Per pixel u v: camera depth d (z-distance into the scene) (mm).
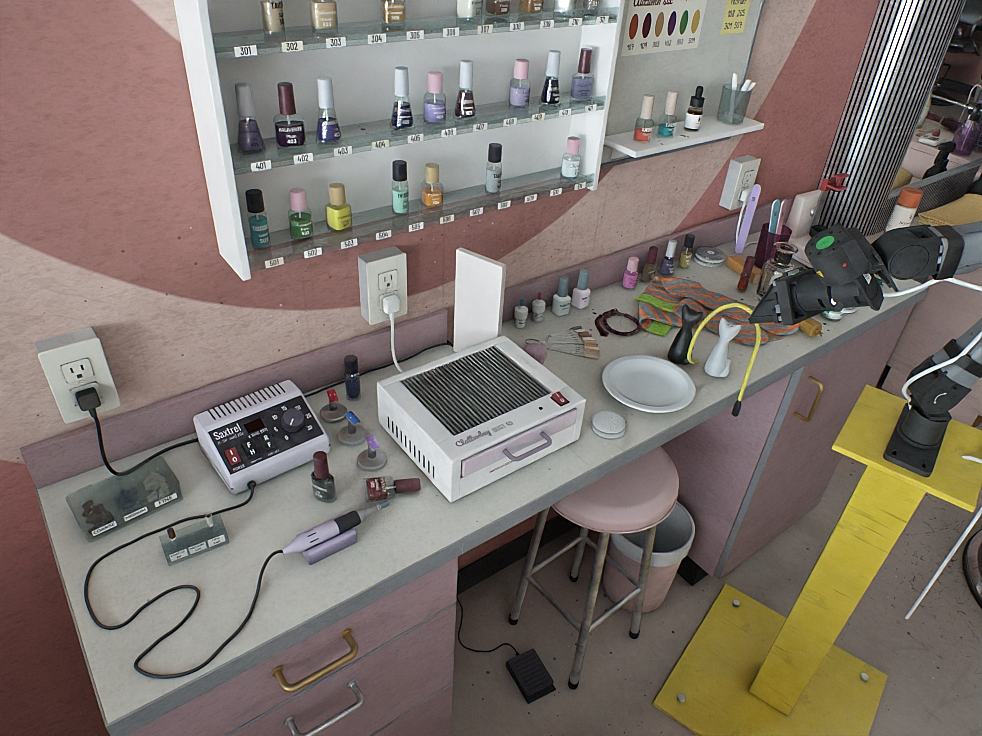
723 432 1669
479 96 1099
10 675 1137
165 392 1049
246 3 829
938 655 1807
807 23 1538
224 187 860
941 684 1740
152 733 788
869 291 1008
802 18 1518
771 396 1521
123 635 806
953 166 2135
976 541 2102
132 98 822
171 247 942
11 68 735
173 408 1044
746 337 1393
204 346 1050
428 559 927
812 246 1004
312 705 962
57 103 778
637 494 1396
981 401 2464
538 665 1695
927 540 2130
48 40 743
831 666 1754
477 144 1145
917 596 1958
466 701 1645
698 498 1812
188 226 942
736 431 1635
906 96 1732
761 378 1297
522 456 994
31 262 845
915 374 1147
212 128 823
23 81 748
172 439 1070
